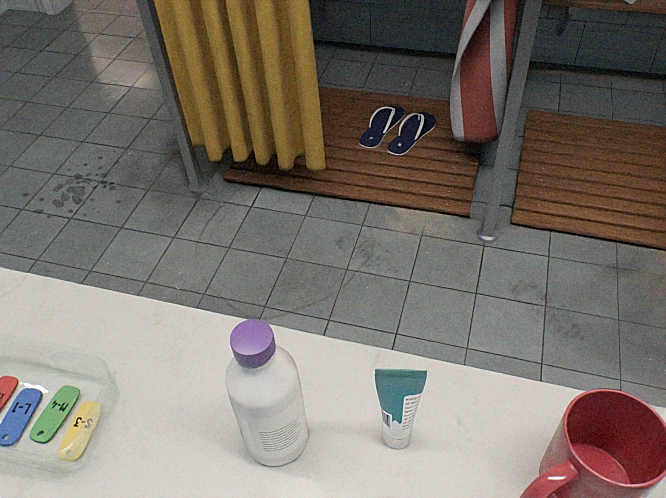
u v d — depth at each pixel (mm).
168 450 581
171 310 695
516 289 1823
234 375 480
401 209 2079
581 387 1595
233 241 2017
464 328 1738
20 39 3038
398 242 1977
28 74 2806
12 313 704
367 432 584
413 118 2355
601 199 2019
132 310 698
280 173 2196
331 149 2270
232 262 1954
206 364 644
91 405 611
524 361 1656
